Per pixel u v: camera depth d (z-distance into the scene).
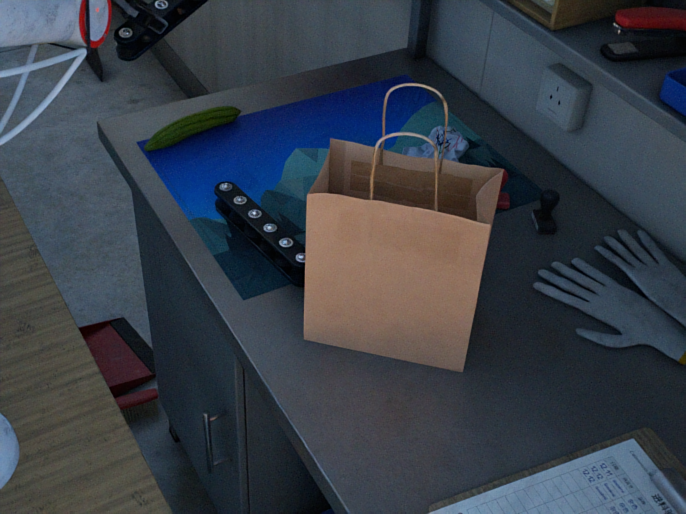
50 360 1.248
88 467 1.118
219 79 3.036
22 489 1.090
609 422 1.141
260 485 1.667
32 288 1.354
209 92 3.167
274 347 1.212
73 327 1.298
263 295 1.287
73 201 2.875
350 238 1.095
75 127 3.195
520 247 1.396
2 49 3.591
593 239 1.419
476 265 1.072
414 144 1.598
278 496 1.722
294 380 1.169
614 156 1.471
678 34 1.162
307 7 2.295
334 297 1.159
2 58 3.537
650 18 1.127
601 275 1.339
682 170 1.352
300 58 2.422
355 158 1.162
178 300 1.634
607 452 1.101
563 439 1.117
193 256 1.344
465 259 1.072
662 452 1.105
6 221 1.470
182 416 1.925
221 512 1.861
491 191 1.115
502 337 1.246
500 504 1.037
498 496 1.045
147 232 1.694
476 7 1.677
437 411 1.141
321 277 1.141
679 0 1.239
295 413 1.128
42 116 3.239
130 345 2.407
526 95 1.624
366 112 1.671
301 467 1.701
